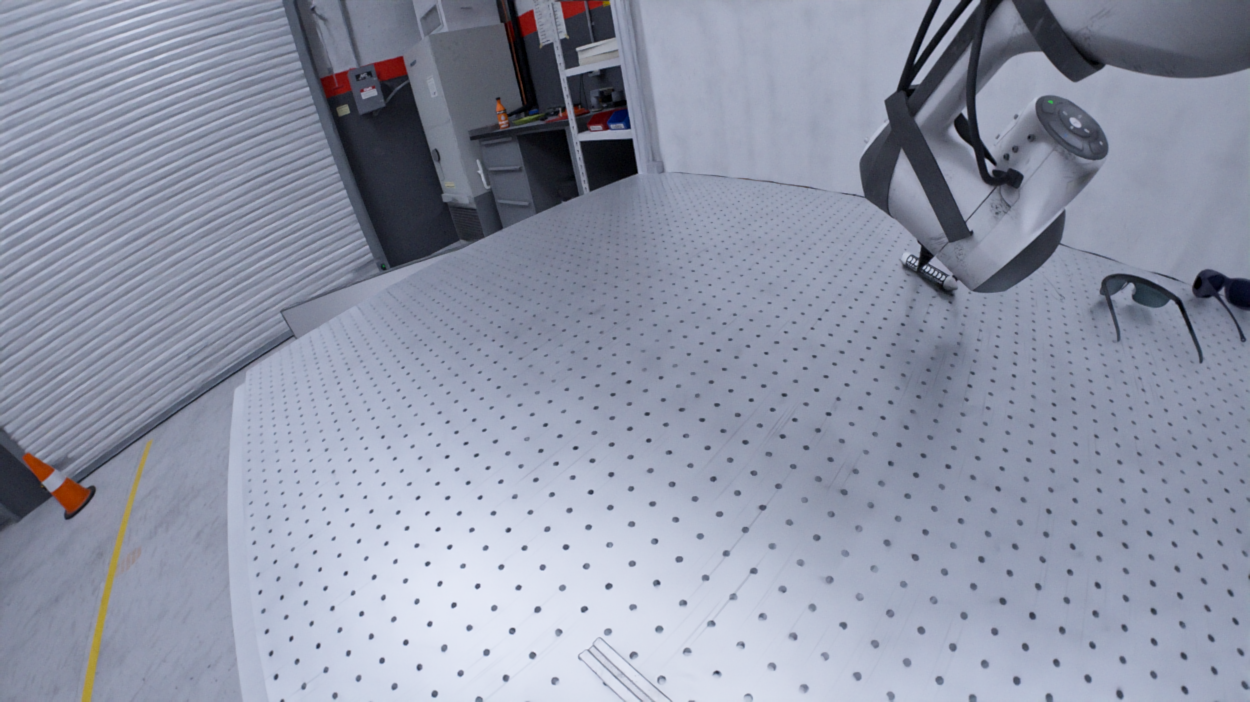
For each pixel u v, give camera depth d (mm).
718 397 421
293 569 302
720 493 329
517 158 2288
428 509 354
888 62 651
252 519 354
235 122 1836
